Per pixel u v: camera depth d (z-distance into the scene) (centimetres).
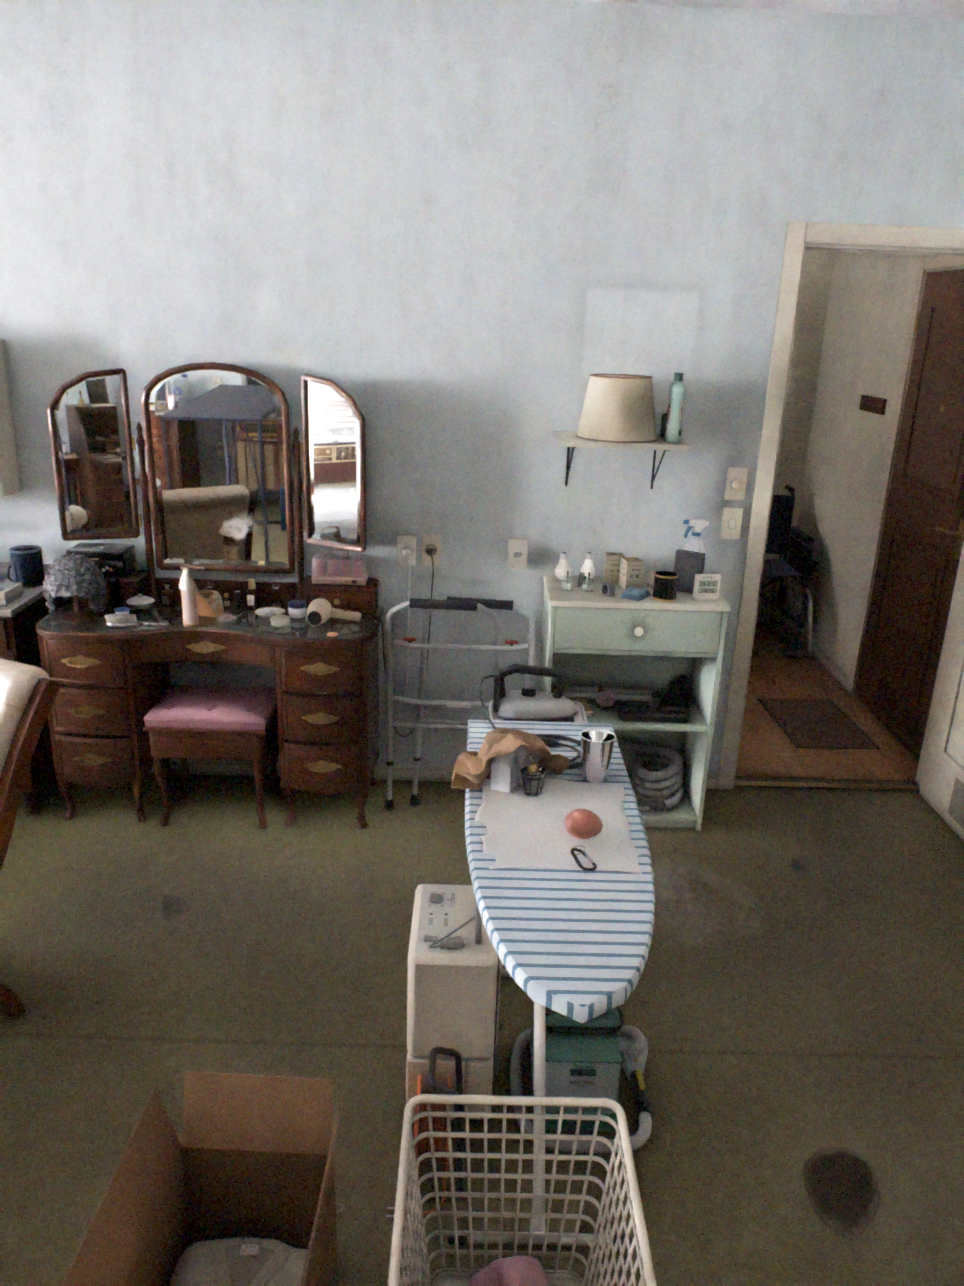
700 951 291.0
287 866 328.2
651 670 375.2
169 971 273.7
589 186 319.8
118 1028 251.2
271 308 332.2
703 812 374.8
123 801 367.3
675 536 359.7
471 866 173.0
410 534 358.4
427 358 338.0
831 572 538.8
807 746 436.7
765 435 346.2
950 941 299.7
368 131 314.0
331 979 273.0
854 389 513.1
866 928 305.0
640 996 270.5
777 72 308.7
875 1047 253.9
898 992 275.6
